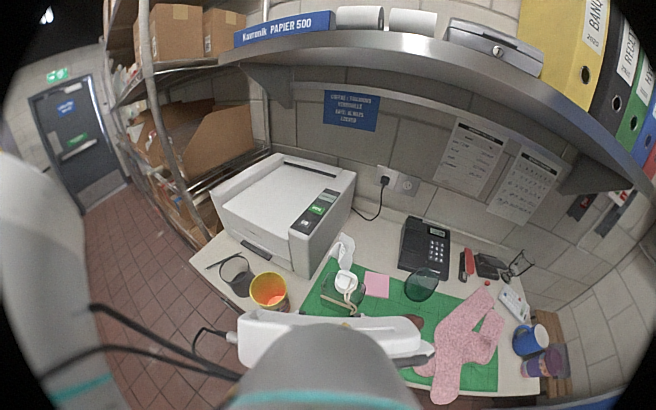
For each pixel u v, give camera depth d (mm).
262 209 447
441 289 453
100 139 1224
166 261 1087
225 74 612
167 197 835
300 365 51
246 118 609
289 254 410
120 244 1050
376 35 196
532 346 200
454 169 491
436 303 416
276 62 402
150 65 195
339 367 51
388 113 496
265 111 635
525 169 362
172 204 859
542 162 317
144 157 558
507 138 354
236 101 697
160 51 225
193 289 975
